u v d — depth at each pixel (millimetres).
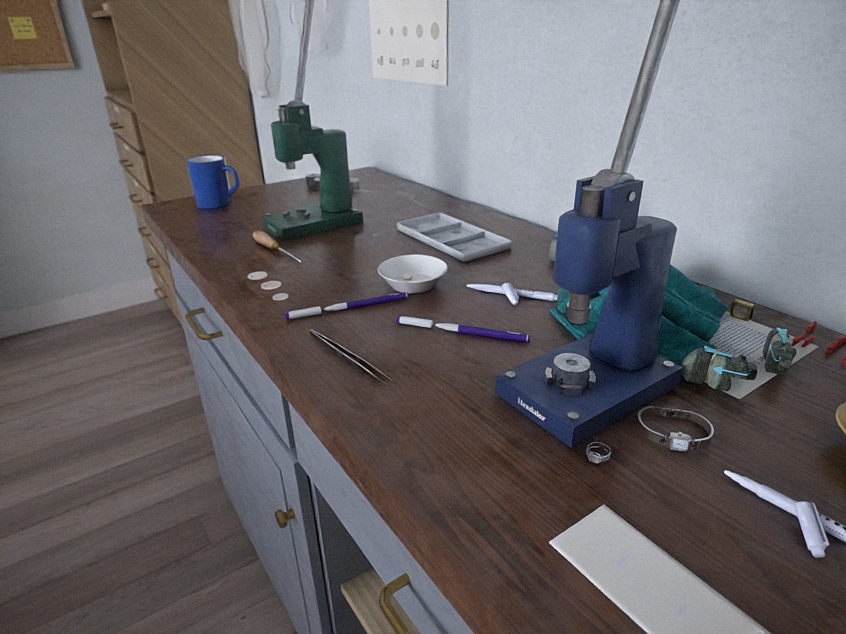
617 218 454
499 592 364
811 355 611
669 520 414
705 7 689
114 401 2077
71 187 2472
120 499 1643
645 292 517
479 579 373
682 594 359
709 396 548
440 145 1215
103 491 1673
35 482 1710
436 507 429
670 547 393
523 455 479
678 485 445
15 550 1488
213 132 2062
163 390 2134
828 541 395
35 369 2284
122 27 1788
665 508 424
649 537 401
